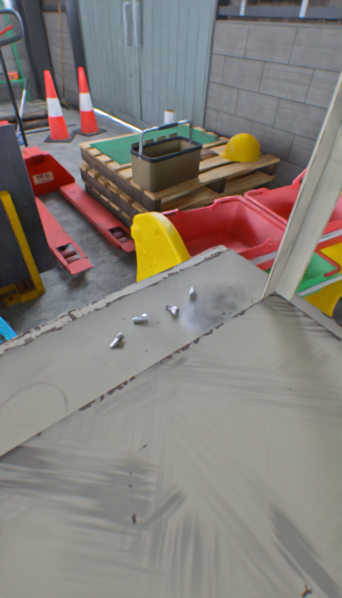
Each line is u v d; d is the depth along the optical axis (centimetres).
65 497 21.6
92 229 232.8
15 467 23.0
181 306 39.5
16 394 30.5
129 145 241.0
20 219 151.4
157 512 20.9
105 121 447.5
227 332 32.5
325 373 28.9
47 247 171.5
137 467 23.0
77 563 19.0
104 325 37.1
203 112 309.8
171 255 69.4
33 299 177.2
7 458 23.4
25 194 144.8
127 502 21.4
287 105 214.9
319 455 23.6
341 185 25.8
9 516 20.8
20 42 507.9
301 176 101.6
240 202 93.7
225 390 27.6
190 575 18.6
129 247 201.2
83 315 38.8
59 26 449.0
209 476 22.6
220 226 97.8
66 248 214.4
